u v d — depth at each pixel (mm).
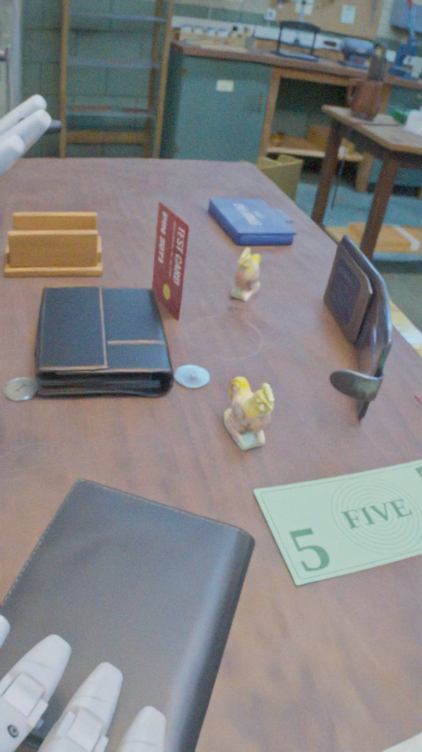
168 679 207
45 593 228
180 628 225
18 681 137
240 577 255
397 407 403
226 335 446
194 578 246
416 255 3109
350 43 3264
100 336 377
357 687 233
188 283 506
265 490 320
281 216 634
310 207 3474
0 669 198
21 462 313
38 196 637
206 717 215
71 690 197
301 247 610
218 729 212
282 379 410
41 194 643
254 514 308
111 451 330
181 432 352
